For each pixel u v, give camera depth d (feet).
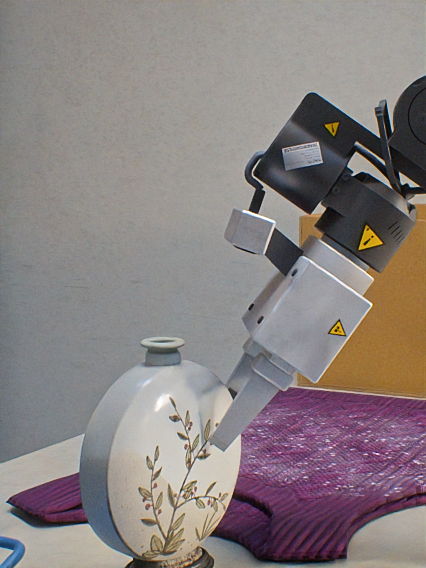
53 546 3.114
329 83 6.660
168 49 7.125
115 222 7.424
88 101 7.431
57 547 3.106
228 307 7.103
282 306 2.691
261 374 2.726
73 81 7.470
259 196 2.896
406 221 2.816
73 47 7.445
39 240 7.714
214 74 6.996
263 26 6.817
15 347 7.893
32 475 3.778
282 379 2.727
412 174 2.792
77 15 7.408
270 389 2.748
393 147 2.769
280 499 3.360
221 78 6.977
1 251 7.870
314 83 6.703
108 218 7.446
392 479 3.554
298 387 5.160
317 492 3.436
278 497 3.380
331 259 2.803
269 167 2.822
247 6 6.852
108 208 7.438
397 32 6.446
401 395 4.986
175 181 7.191
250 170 2.909
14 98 7.698
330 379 5.115
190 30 7.043
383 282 4.970
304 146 2.795
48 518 3.254
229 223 2.962
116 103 7.335
